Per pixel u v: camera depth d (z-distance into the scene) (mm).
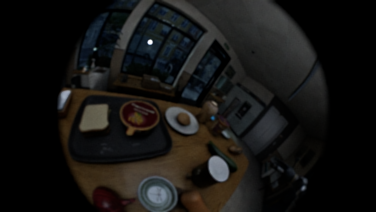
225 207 685
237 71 2835
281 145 1866
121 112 182
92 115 111
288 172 113
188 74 2043
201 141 379
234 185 241
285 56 552
